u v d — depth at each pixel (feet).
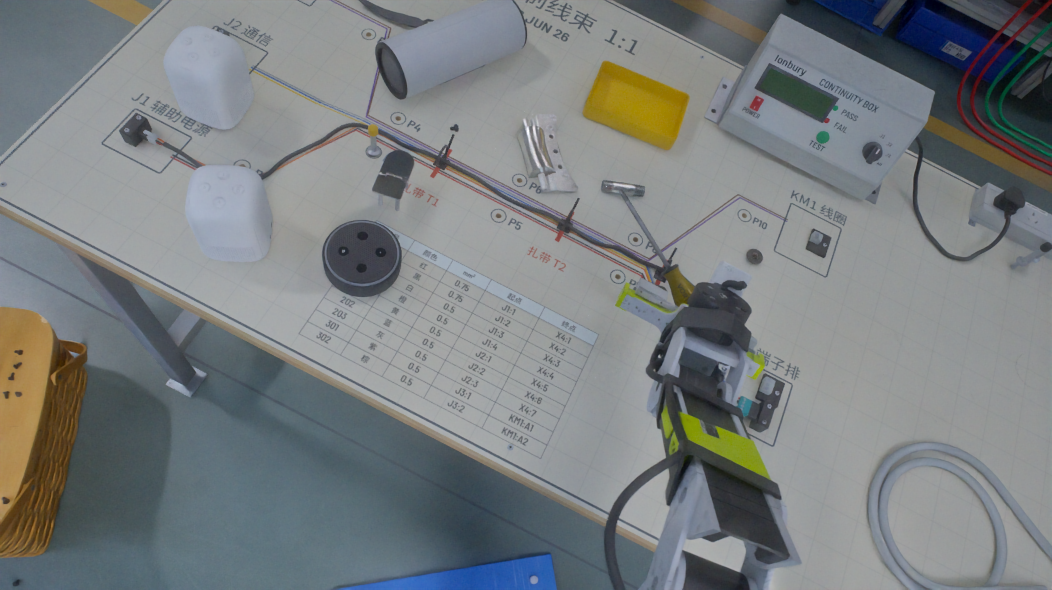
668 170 3.683
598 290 3.334
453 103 3.597
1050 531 3.280
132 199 3.086
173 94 3.323
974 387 3.511
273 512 5.296
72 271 5.713
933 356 3.537
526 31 3.612
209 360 5.640
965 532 3.199
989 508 3.238
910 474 3.261
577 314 3.265
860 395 3.374
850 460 3.233
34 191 3.019
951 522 3.206
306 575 5.173
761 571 1.635
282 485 5.380
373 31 3.681
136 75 3.326
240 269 3.053
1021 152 8.264
